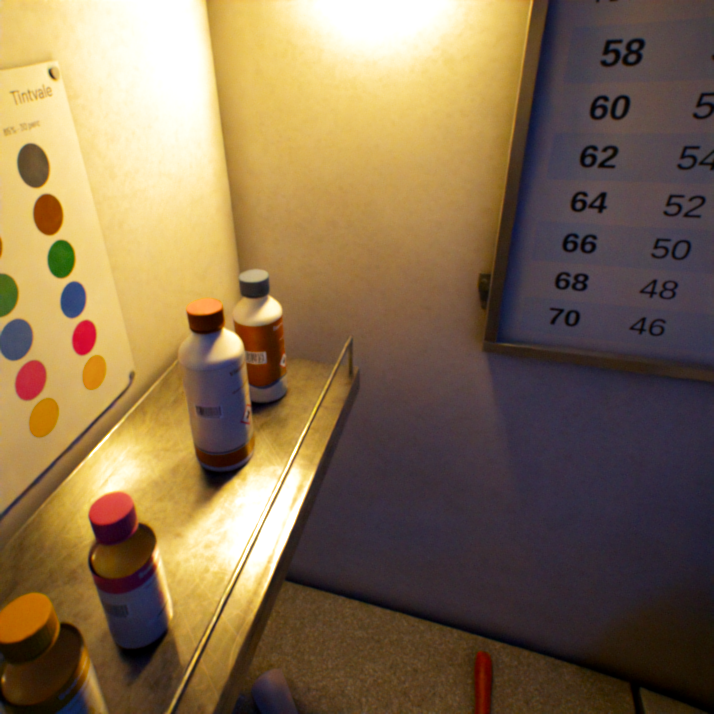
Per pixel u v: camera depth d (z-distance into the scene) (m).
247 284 0.594
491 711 0.943
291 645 1.041
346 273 0.780
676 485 0.783
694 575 0.845
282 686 0.939
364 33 0.631
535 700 0.955
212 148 0.718
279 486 0.480
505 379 0.784
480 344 0.770
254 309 0.605
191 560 0.486
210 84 0.697
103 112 0.523
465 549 0.965
